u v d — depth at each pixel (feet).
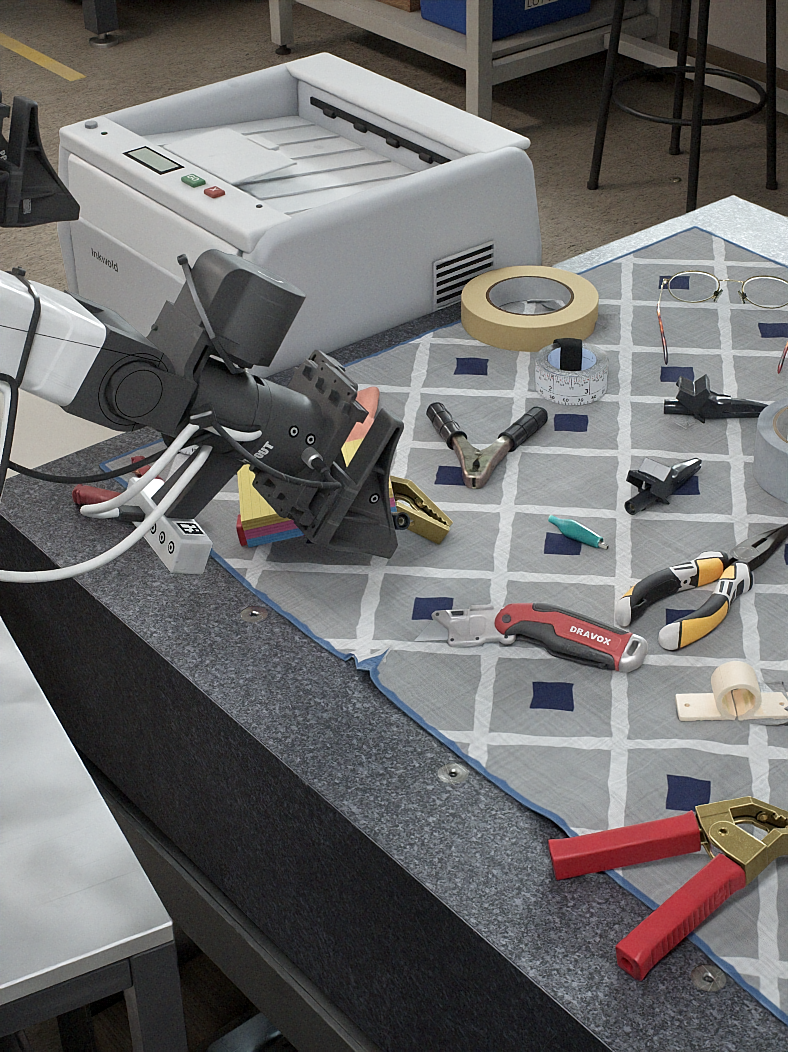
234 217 5.314
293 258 5.307
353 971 4.097
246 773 4.165
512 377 5.370
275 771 4.035
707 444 5.041
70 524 4.779
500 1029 3.630
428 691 4.168
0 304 3.412
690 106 14.942
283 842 4.143
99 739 4.861
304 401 3.972
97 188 5.833
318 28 16.736
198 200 5.420
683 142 14.308
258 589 4.513
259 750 4.061
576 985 3.438
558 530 4.703
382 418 3.956
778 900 3.604
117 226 5.799
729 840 3.578
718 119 12.722
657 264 5.986
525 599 4.456
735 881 3.532
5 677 4.317
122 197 5.722
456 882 3.669
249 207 5.371
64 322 3.492
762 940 3.517
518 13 14.507
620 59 15.898
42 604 4.828
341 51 16.207
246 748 4.114
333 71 6.311
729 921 3.560
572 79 15.512
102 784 5.016
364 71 6.305
